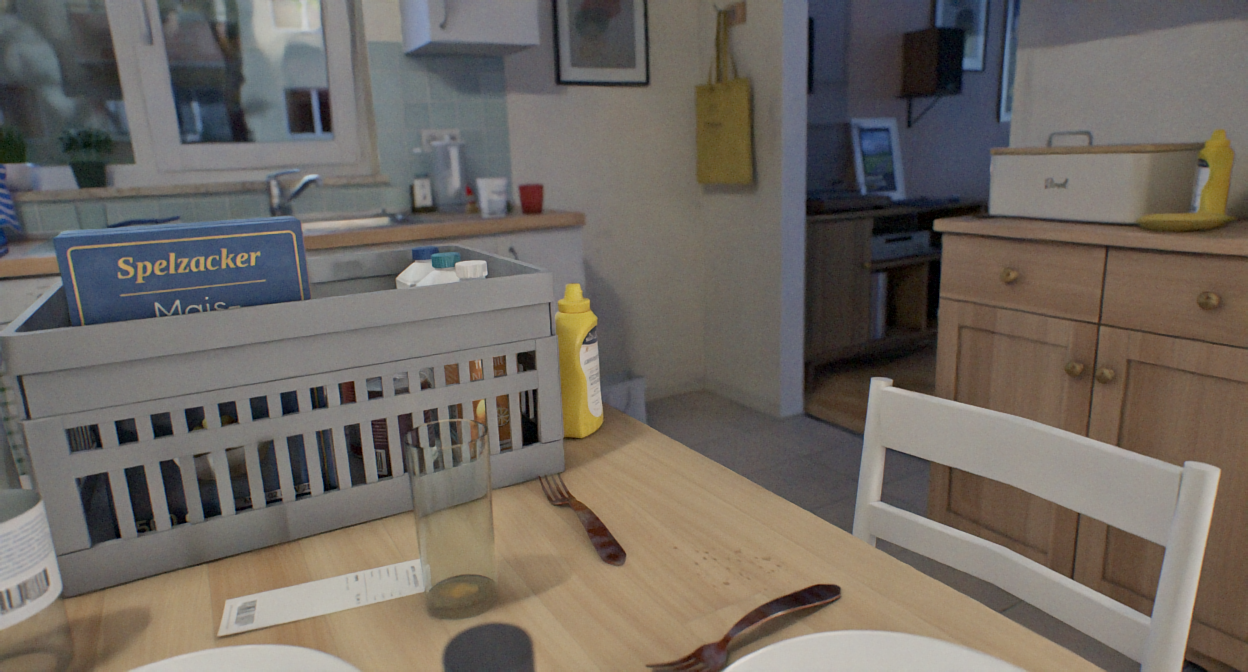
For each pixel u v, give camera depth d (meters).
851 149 3.896
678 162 3.388
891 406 0.867
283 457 0.730
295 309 0.710
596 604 0.626
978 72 4.271
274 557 0.718
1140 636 0.662
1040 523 1.820
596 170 3.193
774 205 3.074
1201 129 1.775
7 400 1.810
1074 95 2.005
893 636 0.537
